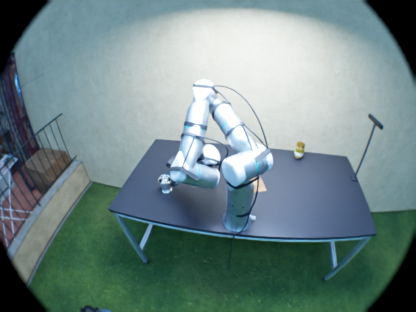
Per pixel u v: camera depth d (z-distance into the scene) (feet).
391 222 5.267
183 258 5.515
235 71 4.454
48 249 5.155
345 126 4.497
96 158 7.322
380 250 4.494
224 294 4.520
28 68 5.303
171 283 4.823
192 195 4.048
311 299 3.956
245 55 4.168
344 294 3.733
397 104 3.518
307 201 3.713
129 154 6.750
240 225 3.266
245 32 3.834
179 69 4.690
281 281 4.634
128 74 4.995
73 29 4.240
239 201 2.924
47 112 6.512
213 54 4.309
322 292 4.041
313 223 3.265
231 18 3.692
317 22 3.212
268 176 4.393
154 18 3.948
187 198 3.986
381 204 5.644
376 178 5.087
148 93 5.246
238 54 4.190
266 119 5.001
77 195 7.433
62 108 6.199
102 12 3.894
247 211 3.117
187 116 2.999
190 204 3.858
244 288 4.625
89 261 5.137
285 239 3.154
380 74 3.312
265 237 3.202
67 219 6.466
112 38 4.385
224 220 3.447
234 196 2.903
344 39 3.215
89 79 5.275
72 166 7.334
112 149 6.805
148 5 3.734
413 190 4.790
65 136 7.059
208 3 3.551
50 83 5.603
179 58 4.515
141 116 5.734
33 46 4.641
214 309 4.155
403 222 5.014
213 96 3.088
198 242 5.977
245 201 2.931
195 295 4.524
